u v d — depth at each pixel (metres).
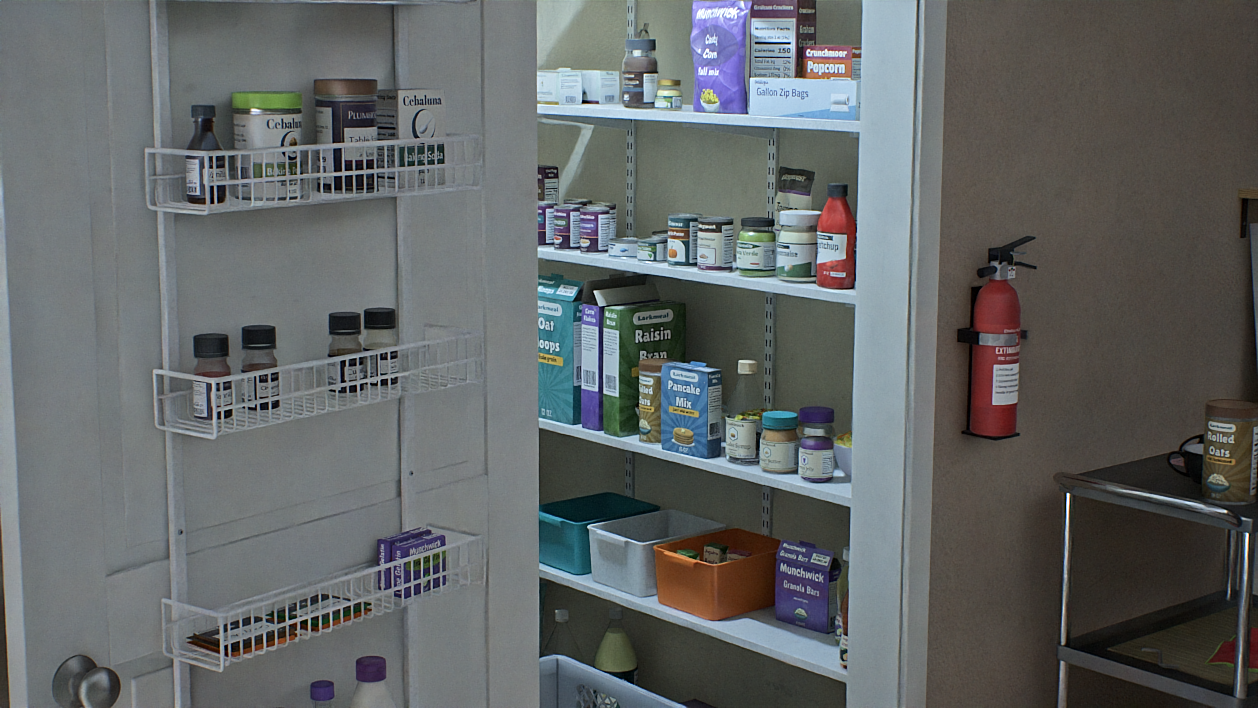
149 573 2.339
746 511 4.477
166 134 2.277
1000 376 3.581
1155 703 4.210
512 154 2.785
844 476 3.982
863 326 3.606
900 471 3.573
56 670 2.246
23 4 2.120
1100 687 4.068
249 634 2.318
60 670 2.245
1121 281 3.932
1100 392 3.934
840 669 3.892
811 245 3.879
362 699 2.552
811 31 4.051
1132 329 3.978
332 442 2.564
